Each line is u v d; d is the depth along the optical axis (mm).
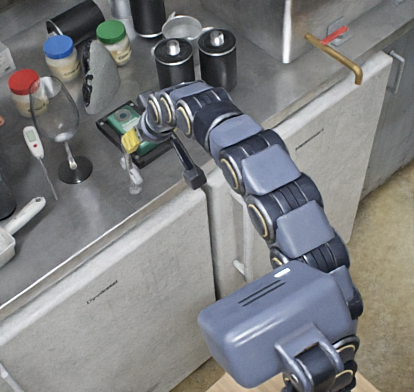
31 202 1168
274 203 588
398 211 2229
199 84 737
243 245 1560
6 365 1181
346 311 472
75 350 1324
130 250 1223
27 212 1157
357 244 2164
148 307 1426
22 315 1151
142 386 1700
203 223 1350
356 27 1454
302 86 1358
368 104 1533
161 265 1342
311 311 459
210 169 1281
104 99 1340
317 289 462
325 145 1515
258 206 589
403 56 1621
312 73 1378
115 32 1373
